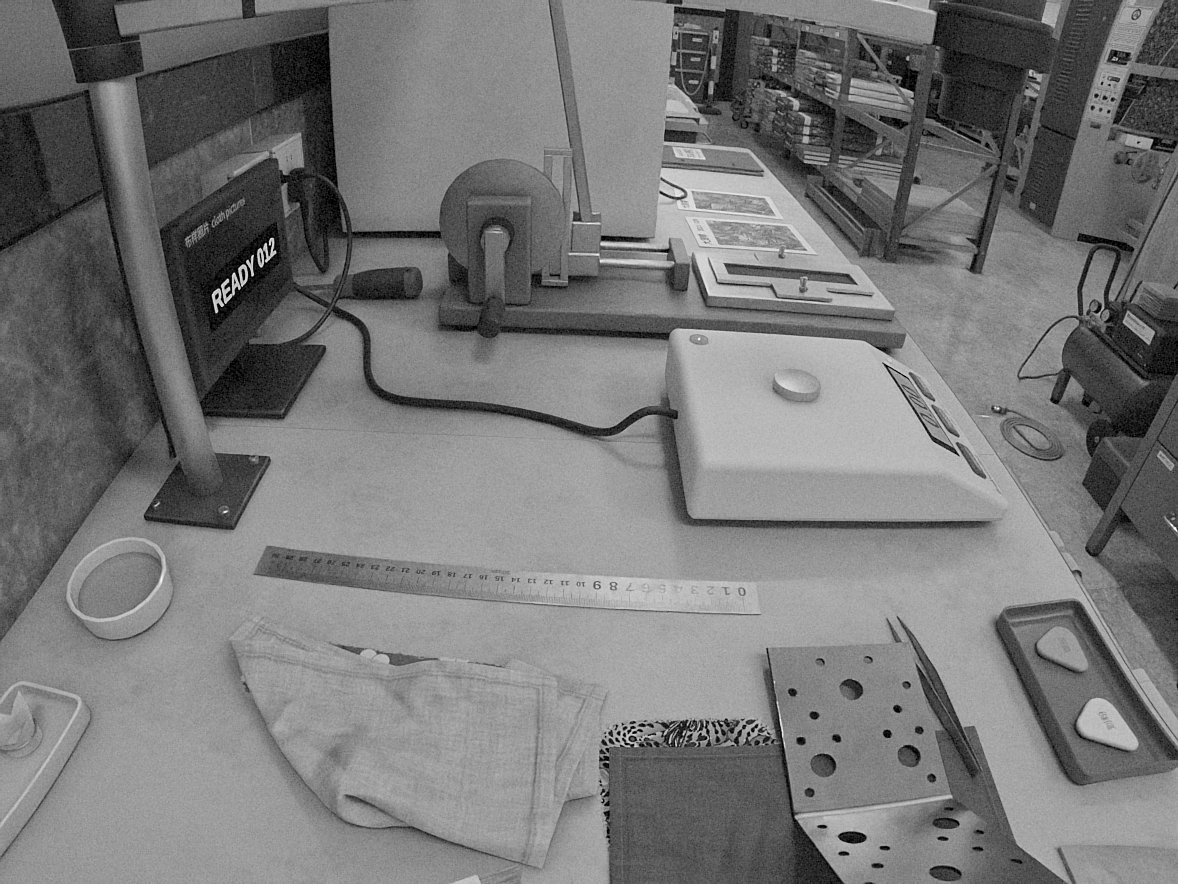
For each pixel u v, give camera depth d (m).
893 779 0.305
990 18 0.261
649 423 0.569
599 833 0.290
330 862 0.265
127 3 0.270
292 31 0.771
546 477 0.507
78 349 0.428
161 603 0.368
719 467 0.436
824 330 0.676
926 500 0.451
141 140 0.324
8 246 0.334
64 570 0.389
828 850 0.254
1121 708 0.328
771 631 0.396
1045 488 1.797
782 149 5.356
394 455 0.519
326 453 0.517
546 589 0.417
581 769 0.318
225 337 0.510
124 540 0.392
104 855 0.246
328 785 0.274
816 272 0.747
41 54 0.364
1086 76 3.548
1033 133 4.241
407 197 0.867
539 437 0.547
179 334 0.400
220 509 0.441
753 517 0.459
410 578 0.418
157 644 0.354
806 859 0.275
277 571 0.413
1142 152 3.749
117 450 0.488
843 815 0.290
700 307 0.687
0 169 0.319
